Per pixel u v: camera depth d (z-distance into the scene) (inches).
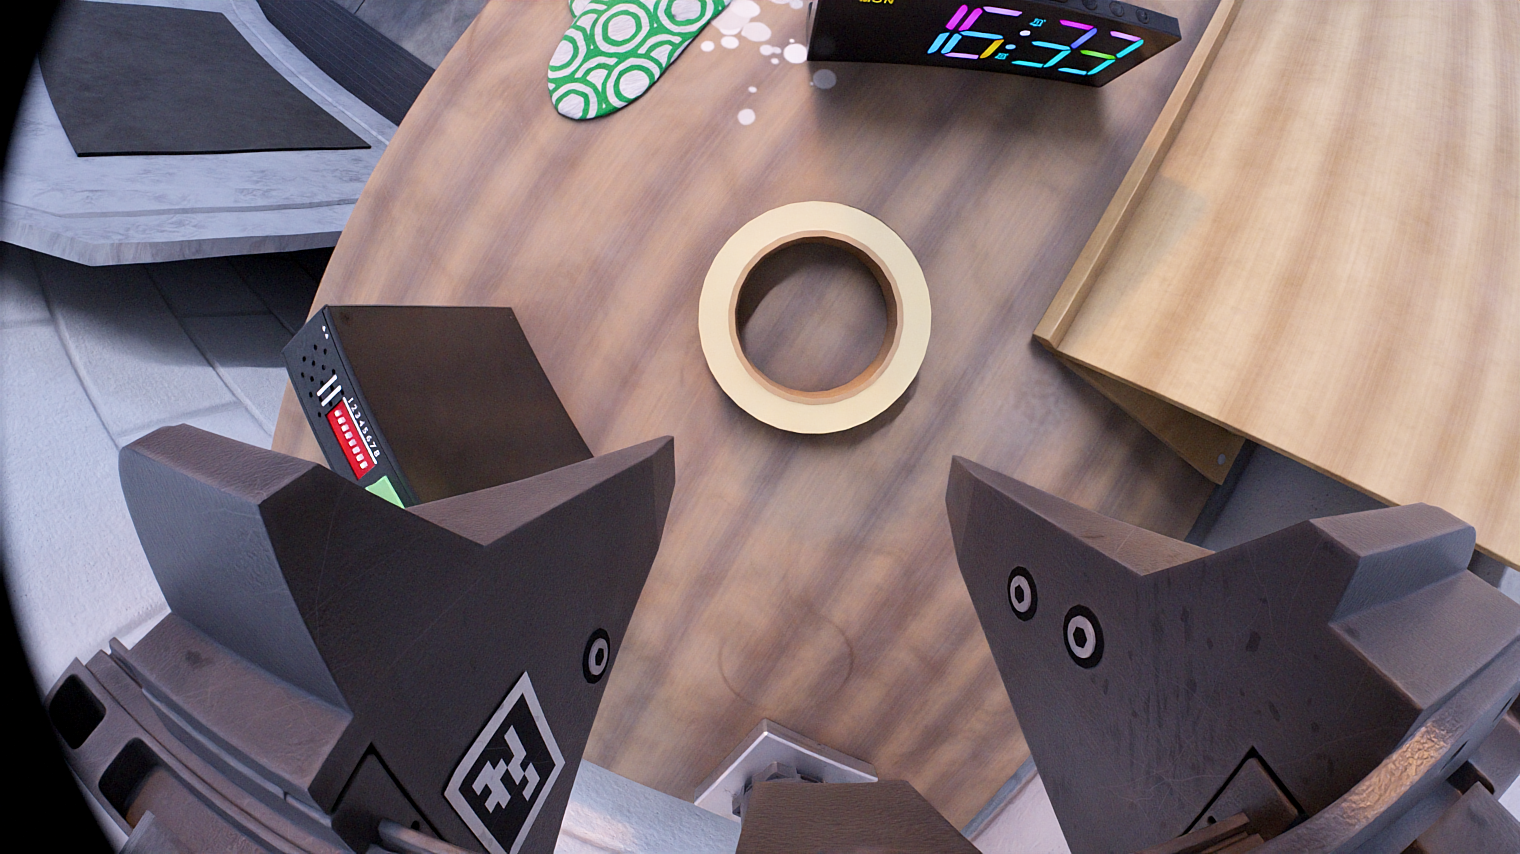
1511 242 6.30
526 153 8.83
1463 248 6.98
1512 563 4.85
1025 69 11.14
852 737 12.10
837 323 11.04
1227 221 10.48
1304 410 8.13
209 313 11.88
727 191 10.15
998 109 11.51
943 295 11.59
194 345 10.00
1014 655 2.93
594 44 8.80
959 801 13.32
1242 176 10.65
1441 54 8.14
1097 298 11.67
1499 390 5.88
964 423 12.01
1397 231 8.00
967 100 11.29
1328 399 7.92
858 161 10.81
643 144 9.55
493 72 8.31
